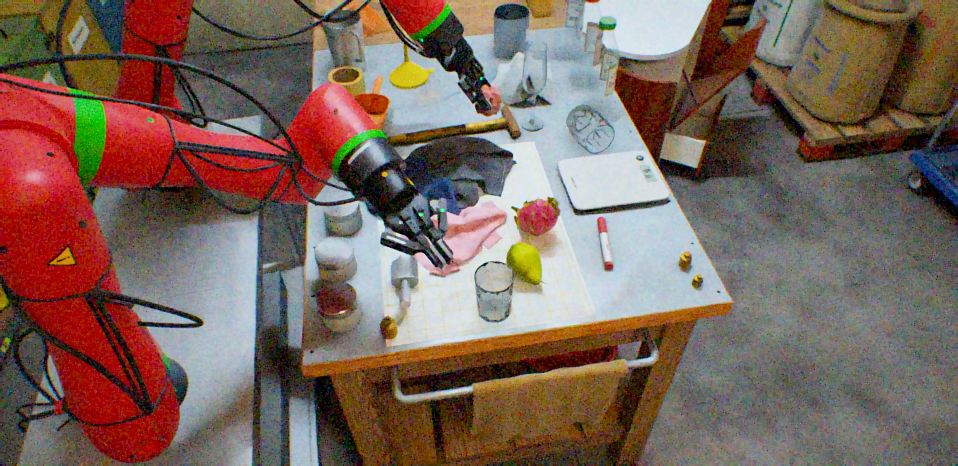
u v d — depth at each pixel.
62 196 0.623
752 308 2.197
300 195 1.052
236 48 3.442
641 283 1.204
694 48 2.643
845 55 2.521
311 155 1.005
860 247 2.391
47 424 1.112
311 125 0.982
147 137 0.829
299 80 3.241
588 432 1.649
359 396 1.262
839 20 2.493
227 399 1.142
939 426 1.885
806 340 2.102
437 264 0.945
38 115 0.690
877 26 2.417
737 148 2.815
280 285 1.979
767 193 2.607
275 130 2.945
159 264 1.372
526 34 1.740
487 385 1.125
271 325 1.863
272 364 1.769
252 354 1.208
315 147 0.995
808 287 2.259
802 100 2.760
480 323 1.142
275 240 2.450
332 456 1.840
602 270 1.228
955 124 2.737
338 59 1.680
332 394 1.981
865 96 2.603
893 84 2.746
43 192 0.606
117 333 0.728
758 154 2.784
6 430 1.908
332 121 0.969
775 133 2.888
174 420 0.912
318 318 1.155
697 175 2.597
